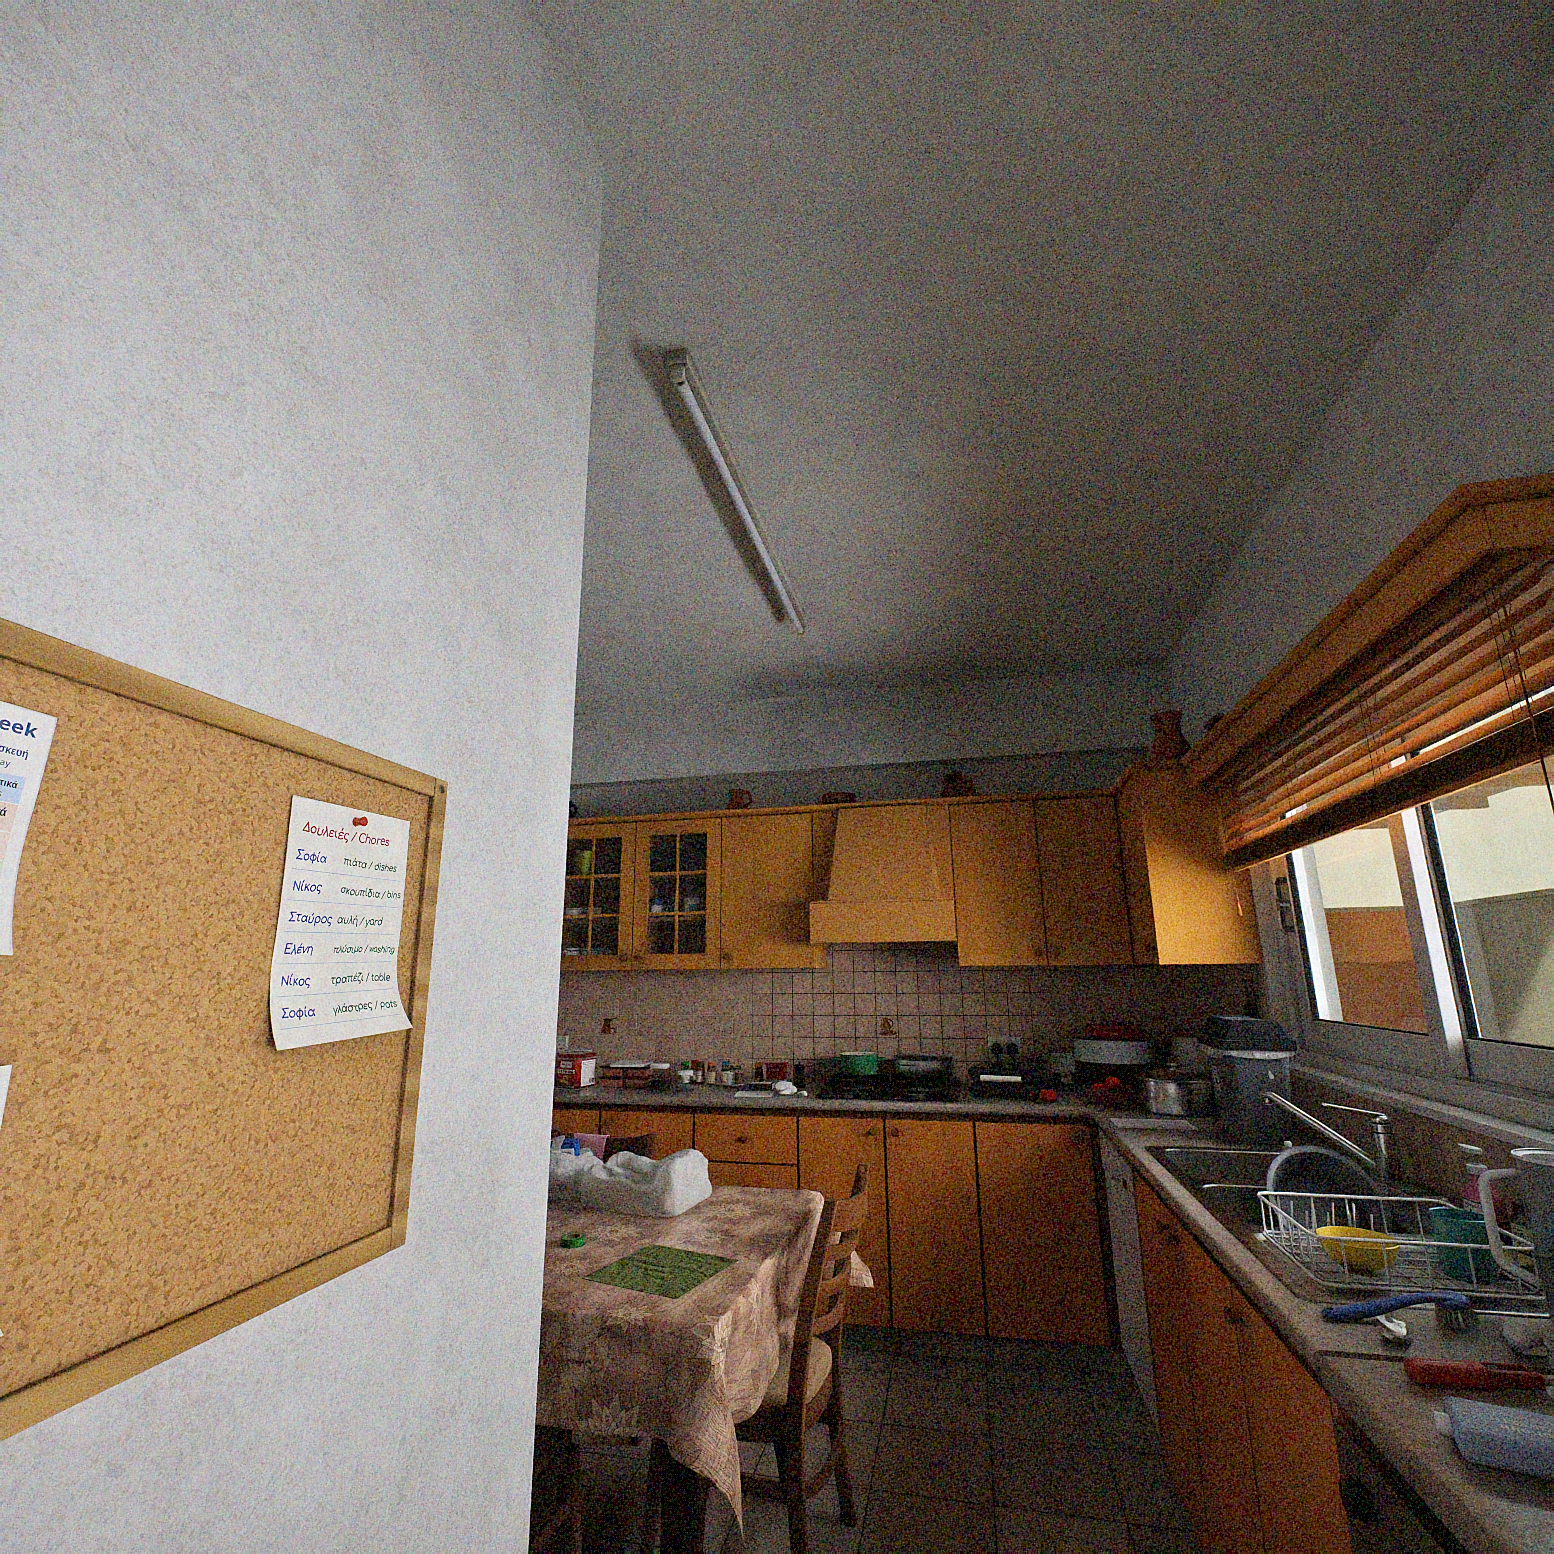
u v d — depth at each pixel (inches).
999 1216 119.24
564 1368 62.28
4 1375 17.67
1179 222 62.07
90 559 20.91
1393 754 70.88
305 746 26.72
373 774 29.78
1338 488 82.90
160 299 23.28
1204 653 128.83
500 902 38.60
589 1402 60.92
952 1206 120.97
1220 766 106.59
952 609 127.99
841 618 130.84
